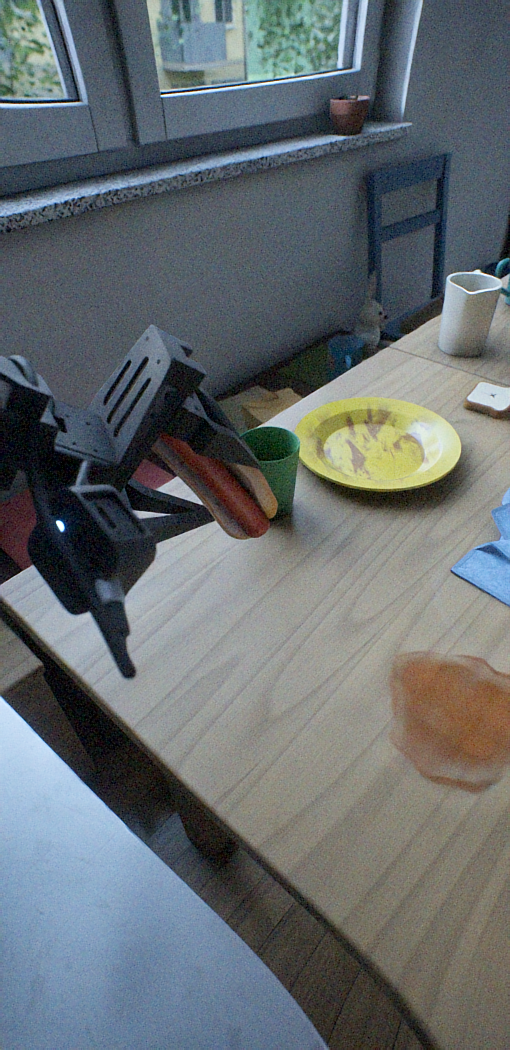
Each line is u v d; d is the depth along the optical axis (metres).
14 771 0.386
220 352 1.368
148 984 0.297
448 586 0.522
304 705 0.436
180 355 0.287
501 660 0.461
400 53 1.415
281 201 1.288
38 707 0.887
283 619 0.499
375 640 0.479
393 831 0.365
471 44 1.563
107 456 0.292
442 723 0.421
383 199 1.573
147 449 0.314
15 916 0.322
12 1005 0.298
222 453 0.334
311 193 1.348
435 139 1.628
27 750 0.397
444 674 0.452
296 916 0.944
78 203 0.905
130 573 0.244
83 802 0.369
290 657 0.469
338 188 1.412
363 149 1.413
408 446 0.685
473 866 0.347
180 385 0.291
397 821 0.370
